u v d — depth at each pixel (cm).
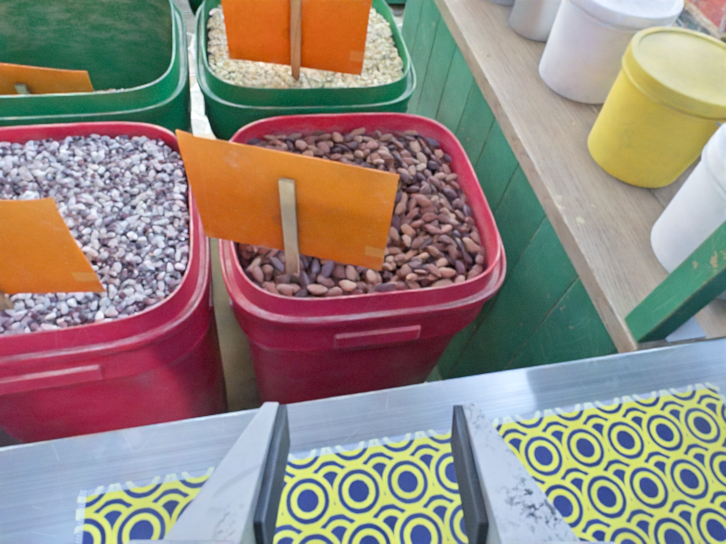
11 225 43.3
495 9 105.4
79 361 56.2
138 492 31.0
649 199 77.3
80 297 55.8
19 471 31.3
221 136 86.2
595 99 88.8
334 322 59.6
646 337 60.8
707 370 41.0
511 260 89.9
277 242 58.2
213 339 80.2
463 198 73.8
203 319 63.9
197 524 9.0
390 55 89.6
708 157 60.3
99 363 57.6
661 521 33.5
